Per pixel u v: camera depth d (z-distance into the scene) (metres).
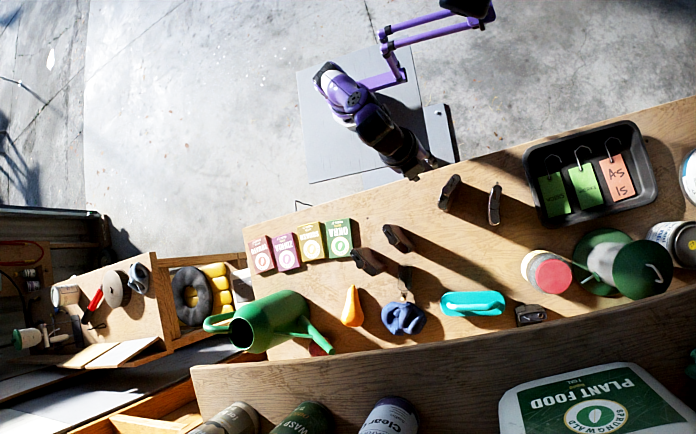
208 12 2.419
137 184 2.600
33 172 3.484
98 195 2.825
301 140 2.046
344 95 0.521
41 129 3.460
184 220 2.373
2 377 1.821
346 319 0.905
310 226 1.017
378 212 0.957
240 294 1.525
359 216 0.976
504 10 1.651
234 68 2.274
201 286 1.830
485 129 1.671
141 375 1.398
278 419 0.476
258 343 0.815
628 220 0.731
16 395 1.062
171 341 1.250
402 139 0.493
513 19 1.633
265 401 0.486
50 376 1.321
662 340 0.311
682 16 1.319
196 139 2.368
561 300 0.779
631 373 0.287
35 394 1.195
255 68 2.206
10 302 2.018
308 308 1.014
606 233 0.740
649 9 1.380
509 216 0.834
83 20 3.247
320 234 1.005
